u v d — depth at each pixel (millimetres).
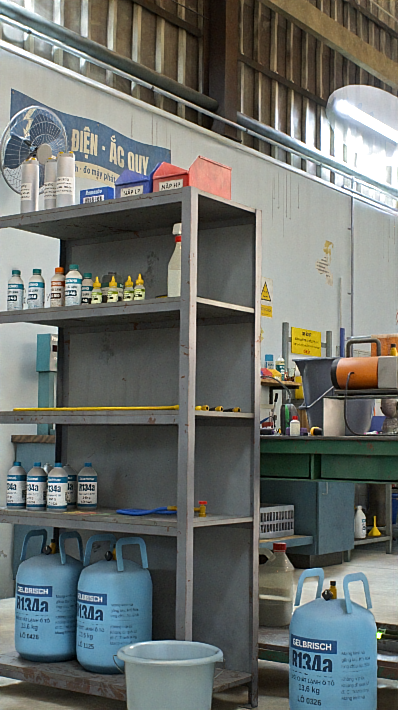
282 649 3427
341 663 2840
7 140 5440
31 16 5989
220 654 2831
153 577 3626
